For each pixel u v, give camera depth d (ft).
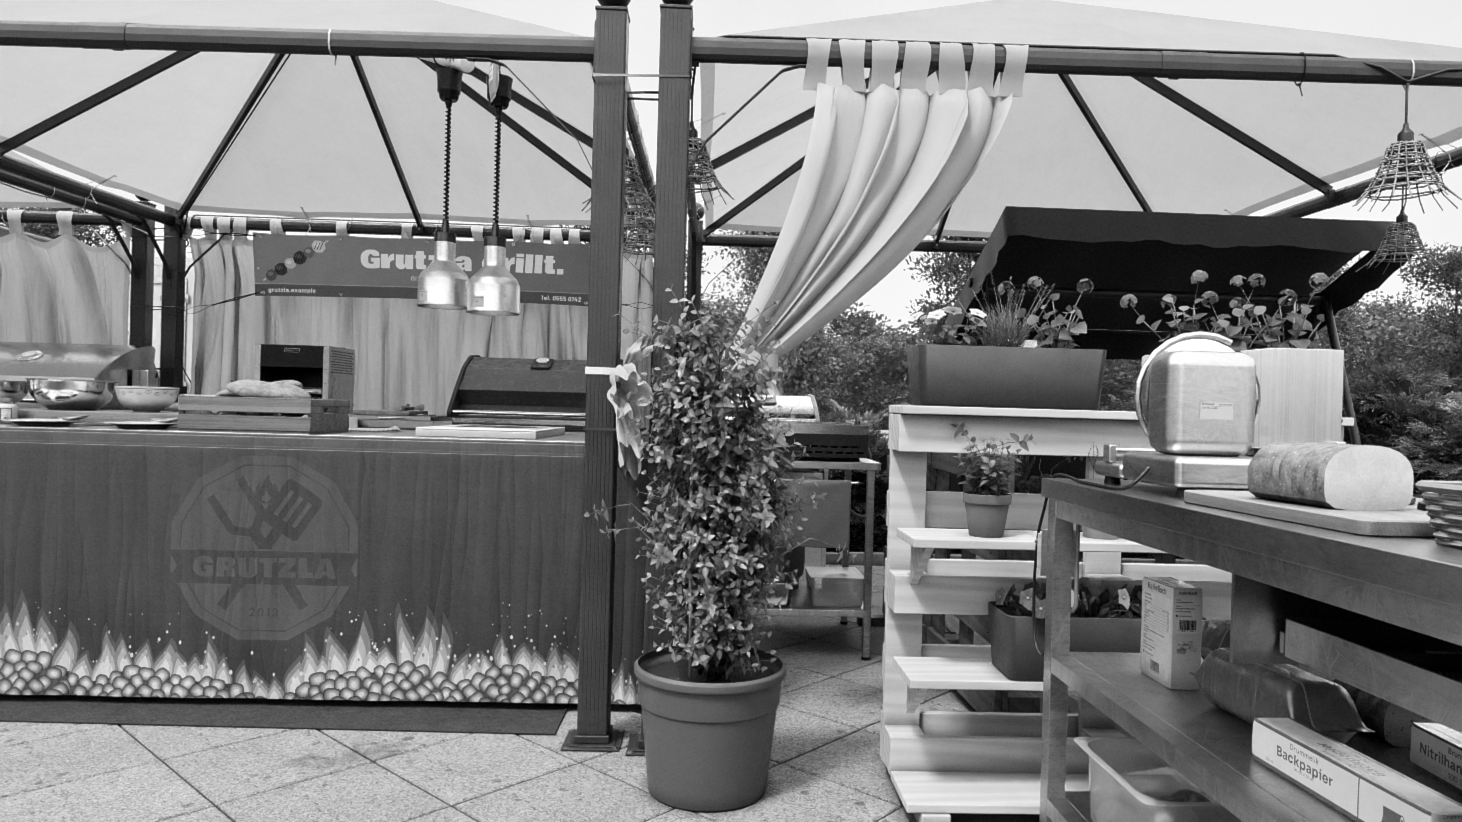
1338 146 12.884
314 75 15.397
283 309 18.777
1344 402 14.388
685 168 8.752
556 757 8.554
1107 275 15.042
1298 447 4.190
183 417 9.708
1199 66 8.865
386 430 11.195
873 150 8.749
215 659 9.656
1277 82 12.331
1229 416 5.234
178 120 15.325
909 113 8.814
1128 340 16.513
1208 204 16.313
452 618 9.758
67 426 10.134
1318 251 14.295
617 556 9.809
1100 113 15.638
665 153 8.744
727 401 7.100
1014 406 7.909
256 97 15.662
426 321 18.961
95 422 9.722
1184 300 14.919
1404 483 3.978
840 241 8.750
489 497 9.773
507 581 9.766
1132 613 7.759
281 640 9.697
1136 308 15.899
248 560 9.675
